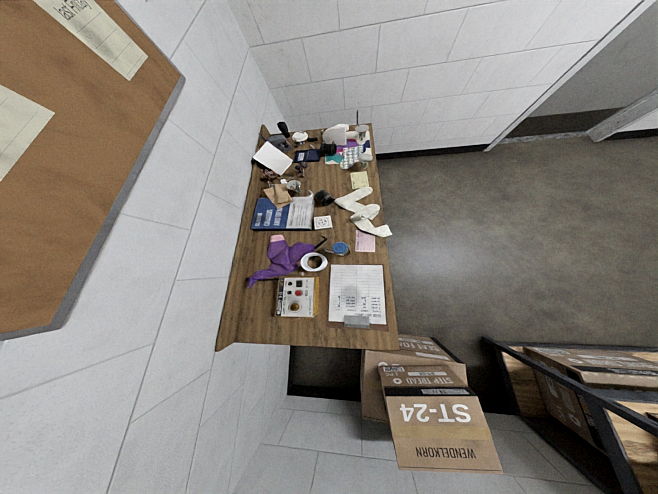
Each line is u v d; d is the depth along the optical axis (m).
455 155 1.636
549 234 1.282
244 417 0.676
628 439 0.538
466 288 1.225
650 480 0.505
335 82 1.015
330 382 1.132
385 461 0.688
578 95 1.218
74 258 0.278
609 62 1.023
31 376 0.245
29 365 0.244
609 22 0.776
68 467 0.272
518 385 0.911
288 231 0.736
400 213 1.496
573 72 0.965
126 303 0.350
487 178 1.508
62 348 0.272
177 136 0.473
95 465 0.299
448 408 0.616
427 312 1.203
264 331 0.606
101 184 0.312
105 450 0.311
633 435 0.539
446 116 1.247
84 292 0.297
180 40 0.497
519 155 1.548
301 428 0.835
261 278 0.641
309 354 1.205
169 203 0.443
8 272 0.224
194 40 0.543
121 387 0.336
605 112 1.352
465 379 0.800
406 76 0.987
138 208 0.378
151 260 0.397
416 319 1.197
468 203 1.449
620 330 1.039
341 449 0.736
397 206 1.524
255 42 0.834
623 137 1.459
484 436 0.580
